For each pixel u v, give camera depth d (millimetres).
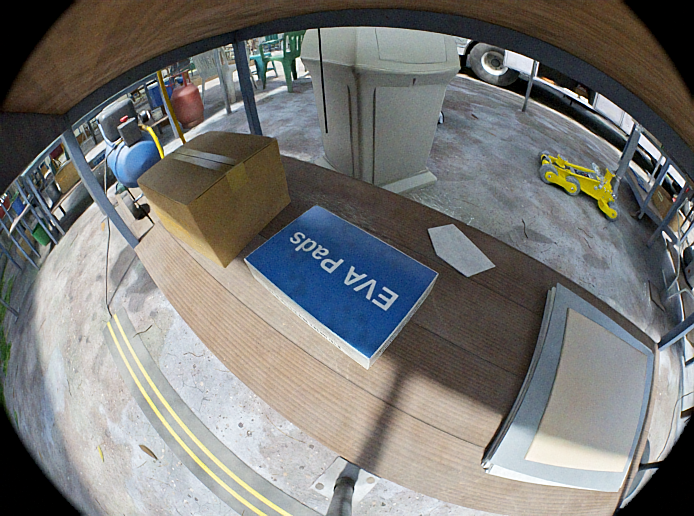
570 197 1158
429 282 432
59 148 1942
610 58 70
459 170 1260
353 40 535
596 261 852
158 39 156
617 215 964
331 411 363
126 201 792
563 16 53
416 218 630
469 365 399
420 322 459
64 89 78
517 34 220
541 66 2481
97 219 1175
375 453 313
